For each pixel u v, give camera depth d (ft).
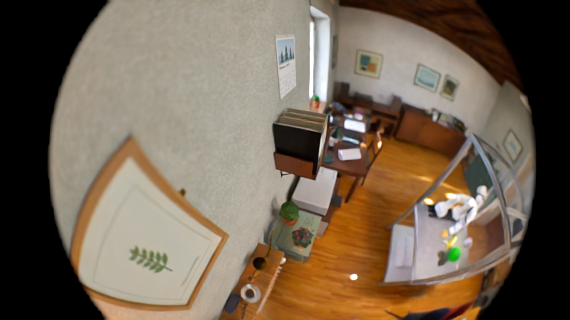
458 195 2.680
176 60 0.705
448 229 2.895
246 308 2.088
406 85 7.661
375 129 10.369
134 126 0.579
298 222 3.761
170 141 0.906
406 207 6.240
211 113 1.248
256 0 1.047
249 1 0.977
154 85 0.629
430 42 4.523
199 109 1.100
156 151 0.799
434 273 2.117
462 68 4.014
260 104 2.011
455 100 5.939
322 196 4.297
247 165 2.120
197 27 0.702
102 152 0.366
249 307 2.113
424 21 3.518
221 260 1.863
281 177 3.730
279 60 2.055
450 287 2.407
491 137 4.035
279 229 3.643
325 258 5.150
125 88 0.425
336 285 4.319
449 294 2.136
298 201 4.345
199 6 0.579
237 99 1.535
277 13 1.506
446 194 6.237
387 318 2.772
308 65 3.462
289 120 2.591
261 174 2.628
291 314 3.588
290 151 2.800
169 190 0.909
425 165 8.040
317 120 2.582
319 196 4.302
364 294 3.853
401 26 4.924
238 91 1.505
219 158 1.526
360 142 6.117
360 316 3.185
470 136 1.693
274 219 4.047
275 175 3.300
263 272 2.727
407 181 7.328
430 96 7.119
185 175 1.122
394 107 8.300
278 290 4.312
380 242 5.294
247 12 1.059
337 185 5.177
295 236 2.989
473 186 5.357
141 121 0.624
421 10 2.937
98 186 0.318
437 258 2.404
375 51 7.093
